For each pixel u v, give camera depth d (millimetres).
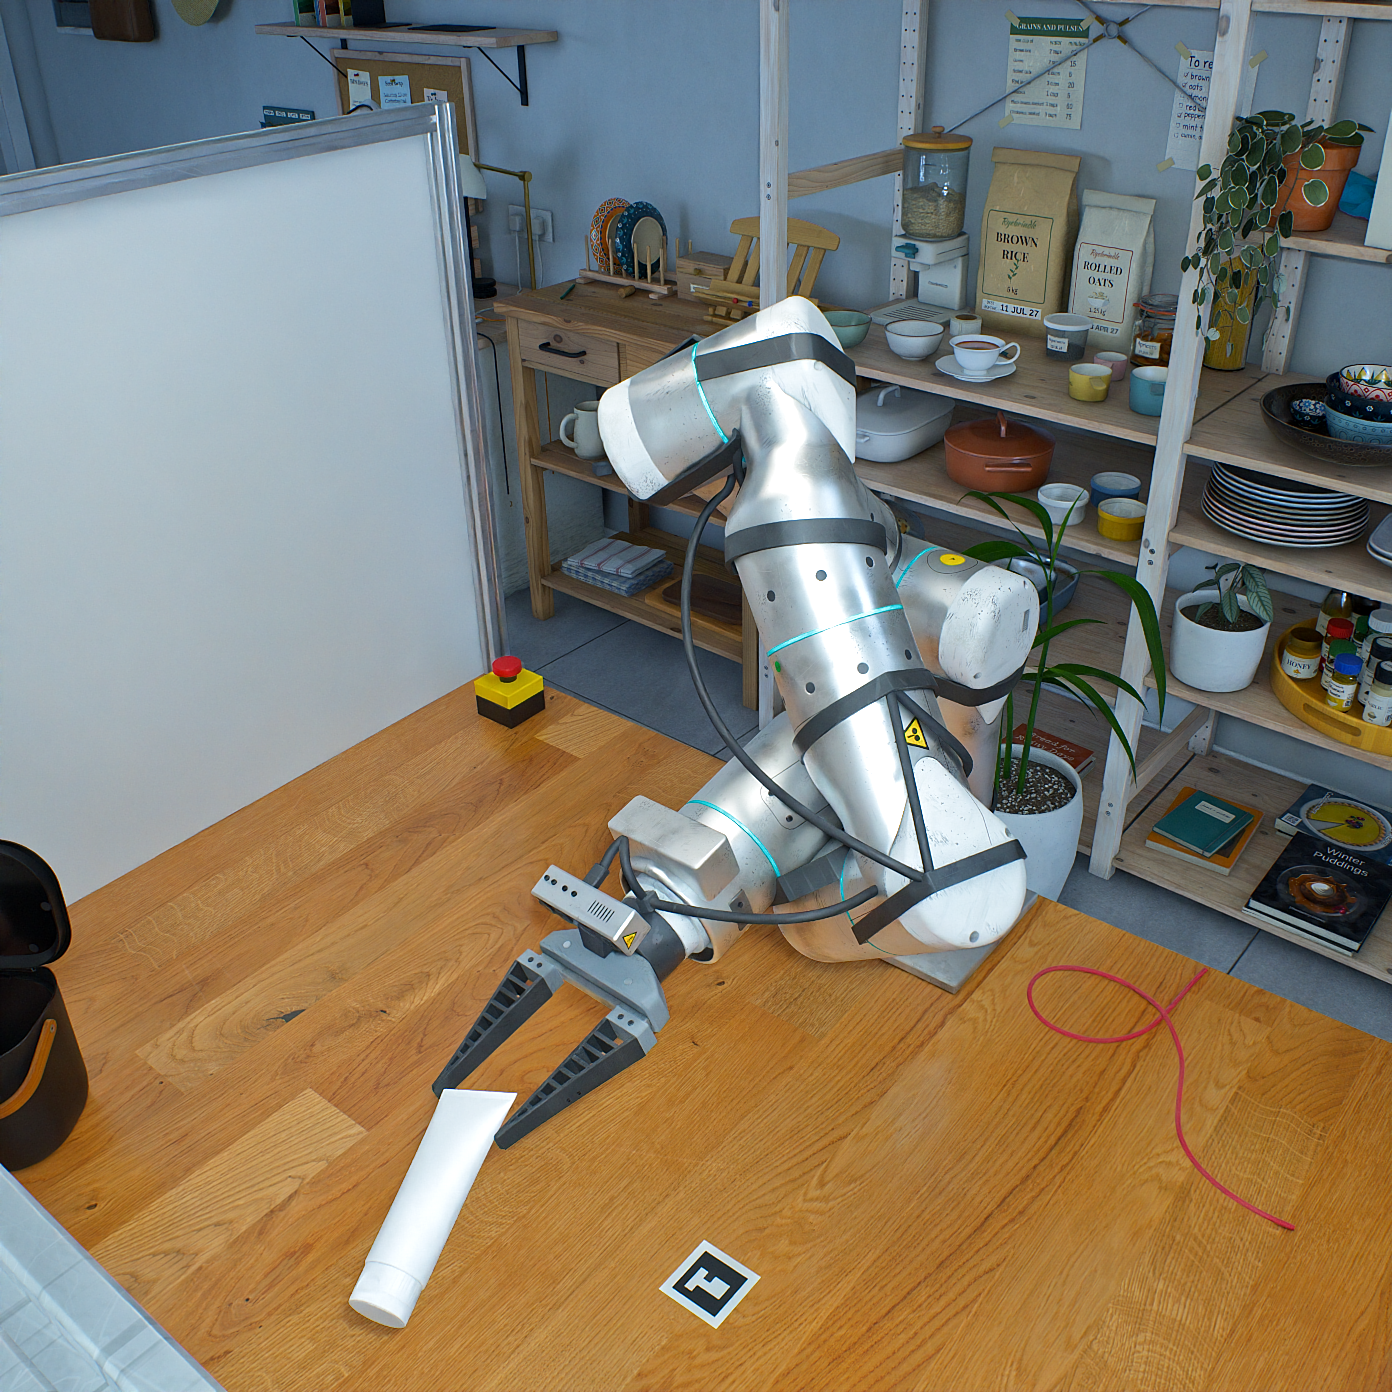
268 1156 1234
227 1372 1048
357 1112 1279
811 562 932
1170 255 2609
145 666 1530
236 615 1609
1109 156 2606
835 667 927
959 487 2632
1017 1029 1360
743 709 3258
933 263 2725
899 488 2632
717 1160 1226
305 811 1699
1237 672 2359
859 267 3088
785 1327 1080
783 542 932
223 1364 1054
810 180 2611
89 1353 228
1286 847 2616
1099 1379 1034
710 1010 1391
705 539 3783
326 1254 1143
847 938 986
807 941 1038
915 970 1424
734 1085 1303
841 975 1432
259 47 4185
